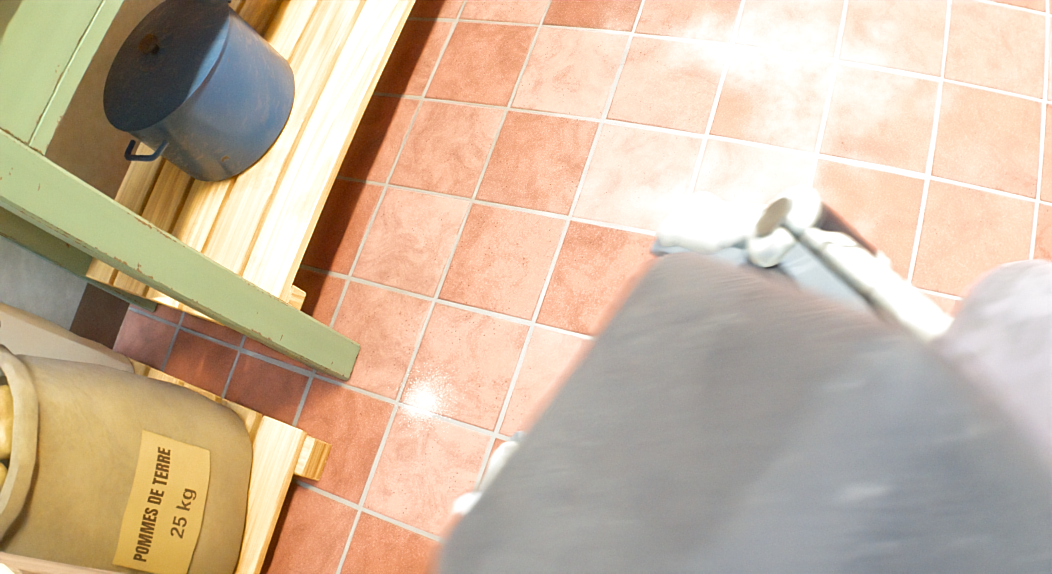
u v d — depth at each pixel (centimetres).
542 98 137.4
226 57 114.4
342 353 129.3
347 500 125.9
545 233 128.9
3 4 67.6
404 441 125.8
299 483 129.8
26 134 74.2
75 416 94.4
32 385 90.1
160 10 120.9
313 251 143.5
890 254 109.5
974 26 114.9
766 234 10.6
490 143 138.0
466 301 129.8
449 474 121.6
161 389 112.4
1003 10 113.8
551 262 127.1
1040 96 107.7
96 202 83.7
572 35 139.7
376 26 129.7
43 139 76.2
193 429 113.7
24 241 123.1
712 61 128.8
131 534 100.5
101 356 132.7
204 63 112.2
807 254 9.7
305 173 124.4
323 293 139.8
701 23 131.8
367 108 150.0
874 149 114.9
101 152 142.7
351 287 138.2
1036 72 109.0
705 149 124.3
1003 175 106.6
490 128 139.0
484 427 122.0
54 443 90.6
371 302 135.8
